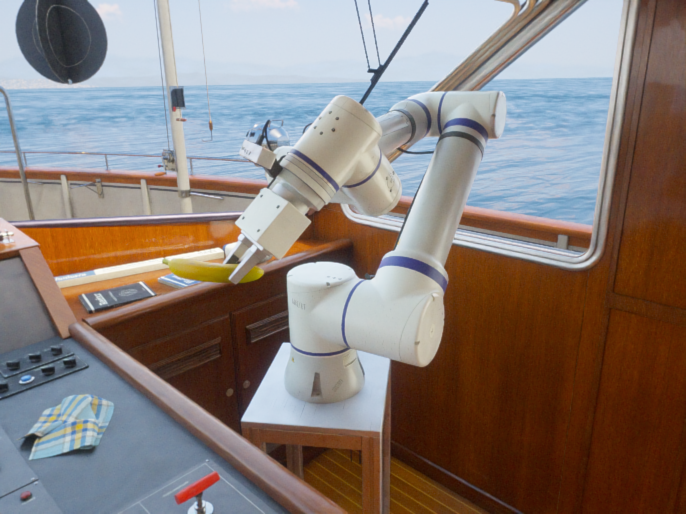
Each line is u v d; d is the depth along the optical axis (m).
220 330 1.797
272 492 0.835
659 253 1.382
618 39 1.327
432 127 1.398
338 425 1.137
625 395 1.533
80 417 1.015
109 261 1.967
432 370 2.027
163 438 0.986
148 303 1.575
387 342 1.084
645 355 1.467
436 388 2.035
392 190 0.953
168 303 1.606
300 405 1.211
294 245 2.210
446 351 1.957
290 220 0.809
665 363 1.436
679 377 1.420
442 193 1.225
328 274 1.206
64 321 1.409
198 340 1.740
